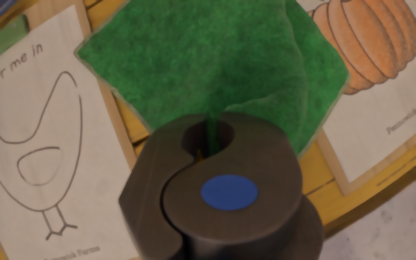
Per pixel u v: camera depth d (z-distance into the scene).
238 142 0.111
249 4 0.191
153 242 0.064
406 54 0.215
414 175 0.235
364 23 0.216
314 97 0.204
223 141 0.149
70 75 0.224
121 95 0.221
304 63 0.202
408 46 0.215
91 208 0.224
